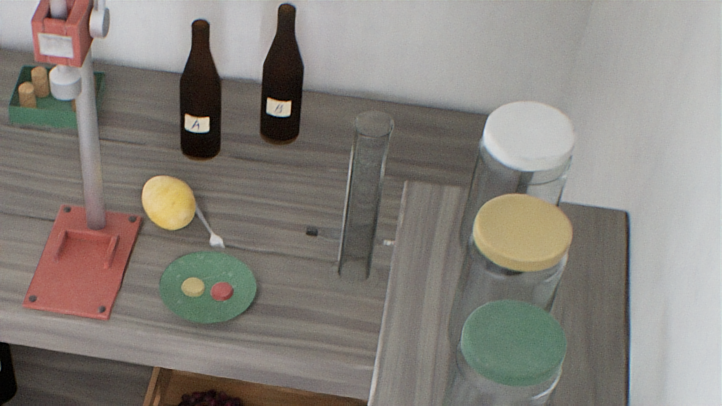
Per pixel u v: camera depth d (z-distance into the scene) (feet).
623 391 3.753
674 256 3.470
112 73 6.811
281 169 6.368
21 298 5.833
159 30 6.716
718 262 3.000
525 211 3.527
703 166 3.308
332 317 5.778
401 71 6.618
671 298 3.423
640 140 4.262
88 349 6.151
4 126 6.547
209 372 6.106
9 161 6.388
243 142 6.487
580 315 3.928
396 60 6.571
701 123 3.412
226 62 6.793
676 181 3.602
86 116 5.516
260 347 5.668
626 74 4.772
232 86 6.754
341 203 6.225
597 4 5.926
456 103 6.707
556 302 3.959
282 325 5.747
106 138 6.506
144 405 7.394
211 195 6.252
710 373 2.908
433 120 6.601
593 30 5.915
